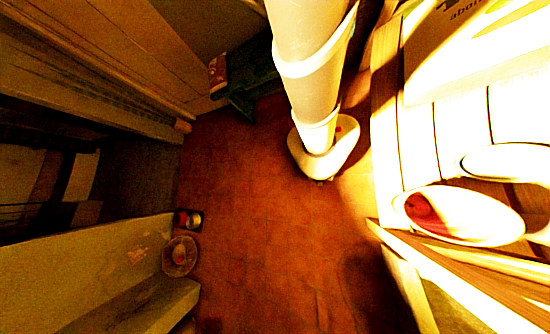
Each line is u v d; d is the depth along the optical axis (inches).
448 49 20.53
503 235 15.77
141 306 44.92
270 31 28.46
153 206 72.81
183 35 32.13
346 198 33.00
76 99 45.07
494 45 19.30
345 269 31.57
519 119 20.12
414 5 24.59
